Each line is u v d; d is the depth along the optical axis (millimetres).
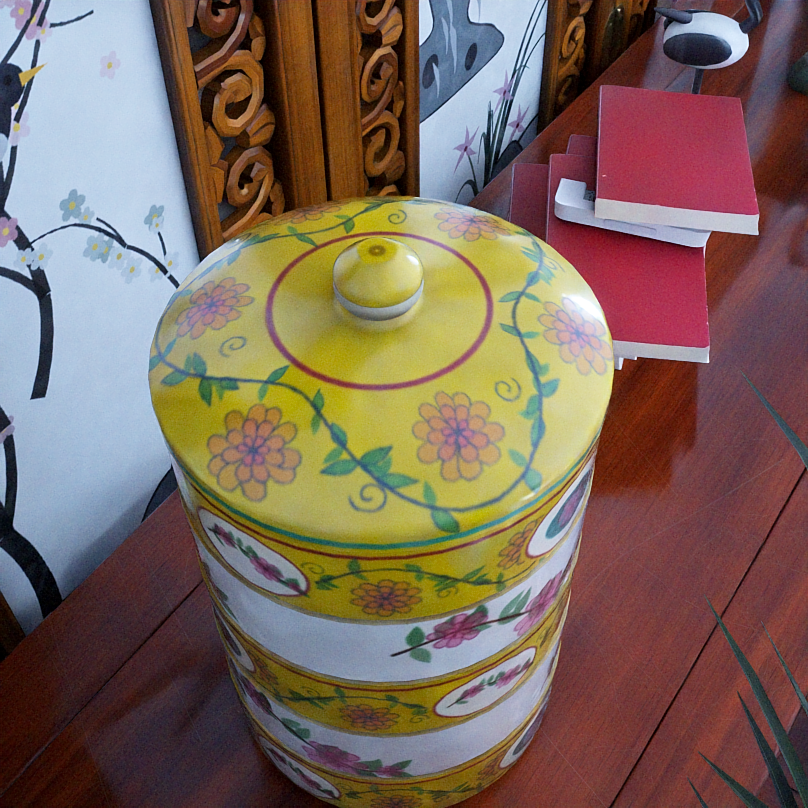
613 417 817
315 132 801
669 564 732
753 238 947
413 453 407
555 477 420
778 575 724
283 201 818
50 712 667
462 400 418
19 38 562
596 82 1106
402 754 550
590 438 432
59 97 602
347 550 411
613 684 676
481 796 631
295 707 536
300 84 760
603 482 778
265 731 594
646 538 746
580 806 626
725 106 881
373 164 905
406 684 493
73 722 664
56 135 613
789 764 458
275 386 424
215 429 423
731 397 828
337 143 832
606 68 1233
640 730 656
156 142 685
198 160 712
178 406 436
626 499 768
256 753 650
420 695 503
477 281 459
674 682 676
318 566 425
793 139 1041
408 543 407
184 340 452
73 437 742
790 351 859
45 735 658
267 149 792
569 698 670
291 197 813
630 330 750
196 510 458
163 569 735
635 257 789
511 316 447
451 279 458
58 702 672
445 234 480
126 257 709
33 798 632
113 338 733
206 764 646
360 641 464
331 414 414
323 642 471
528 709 588
